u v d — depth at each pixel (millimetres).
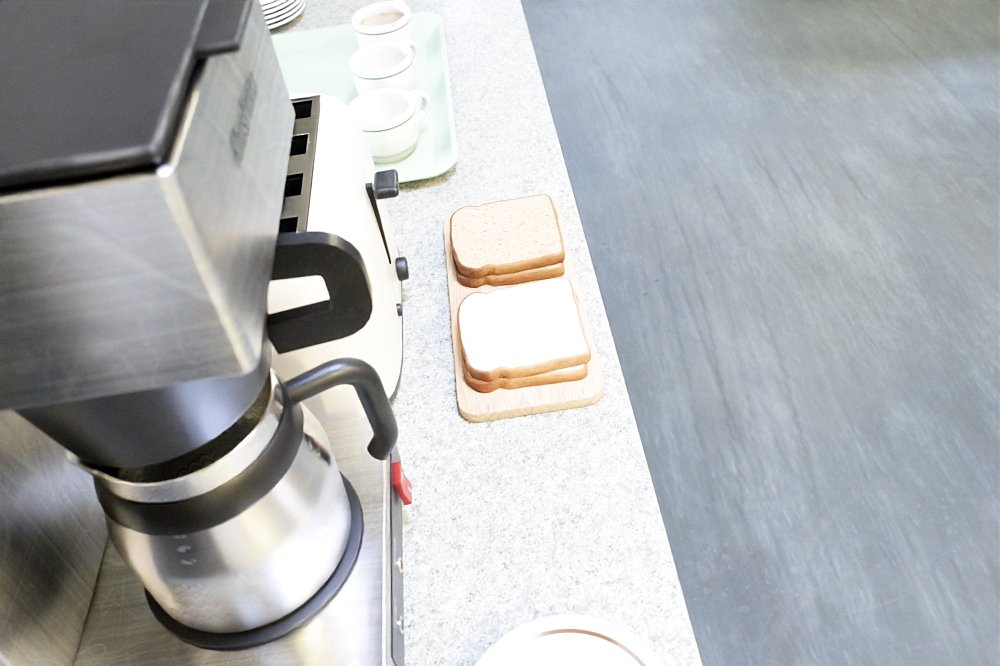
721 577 1606
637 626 613
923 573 1564
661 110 2787
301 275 452
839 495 1700
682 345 2038
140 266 316
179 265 317
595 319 840
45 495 559
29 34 369
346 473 650
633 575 641
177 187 299
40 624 532
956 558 1577
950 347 1934
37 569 538
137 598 595
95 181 293
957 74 2726
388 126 1032
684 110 2770
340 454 664
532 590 642
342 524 583
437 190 1029
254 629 563
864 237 2231
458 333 798
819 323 2035
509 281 869
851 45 2934
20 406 358
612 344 814
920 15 3023
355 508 622
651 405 1920
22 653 510
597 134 2732
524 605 635
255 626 556
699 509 1716
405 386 807
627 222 2395
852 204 2332
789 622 1529
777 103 2733
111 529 523
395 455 687
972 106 2591
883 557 1595
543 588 642
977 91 2644
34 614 527
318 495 542
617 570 646
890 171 2415
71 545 581
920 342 1955
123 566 615
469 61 1253
